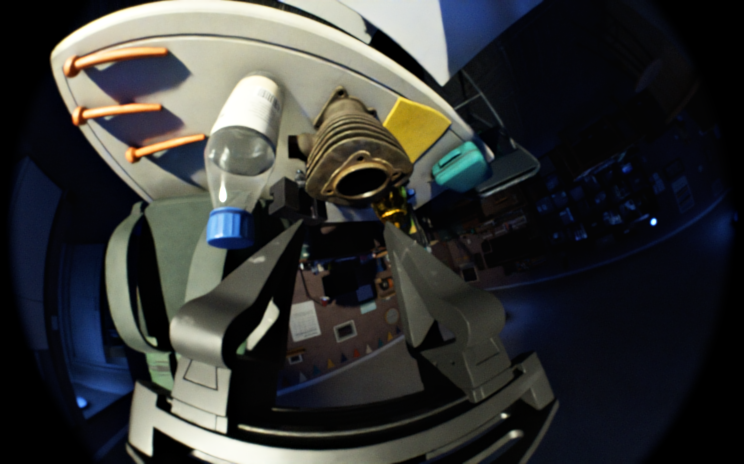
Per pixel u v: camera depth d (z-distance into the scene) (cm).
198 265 14.8
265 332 5.5
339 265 245.1
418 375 135.6
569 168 146.8
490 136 69.9
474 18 9.9
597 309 69.8
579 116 90.0
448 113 25.0
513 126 117.9
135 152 8.7
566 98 71.2
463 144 33.9
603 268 110.5
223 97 12.3
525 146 157.1
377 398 112.7
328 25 38.1
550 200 203.4
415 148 33.9
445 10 9.6
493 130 65.3
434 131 29.3
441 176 39.9
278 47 10.1
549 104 83.6
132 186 12.7
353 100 19.2
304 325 182.0
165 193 19.6
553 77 55.6
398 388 122.2
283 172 30.5
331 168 14.6
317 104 18.9
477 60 58.1
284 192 23.3
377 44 50.4
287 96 16.2
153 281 12.6
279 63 11.8
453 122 27.5
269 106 11.0
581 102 69.2
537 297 179.1
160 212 16.3
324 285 201.3
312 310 196.2
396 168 17.3
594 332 53.3
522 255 260.9
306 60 12.6
